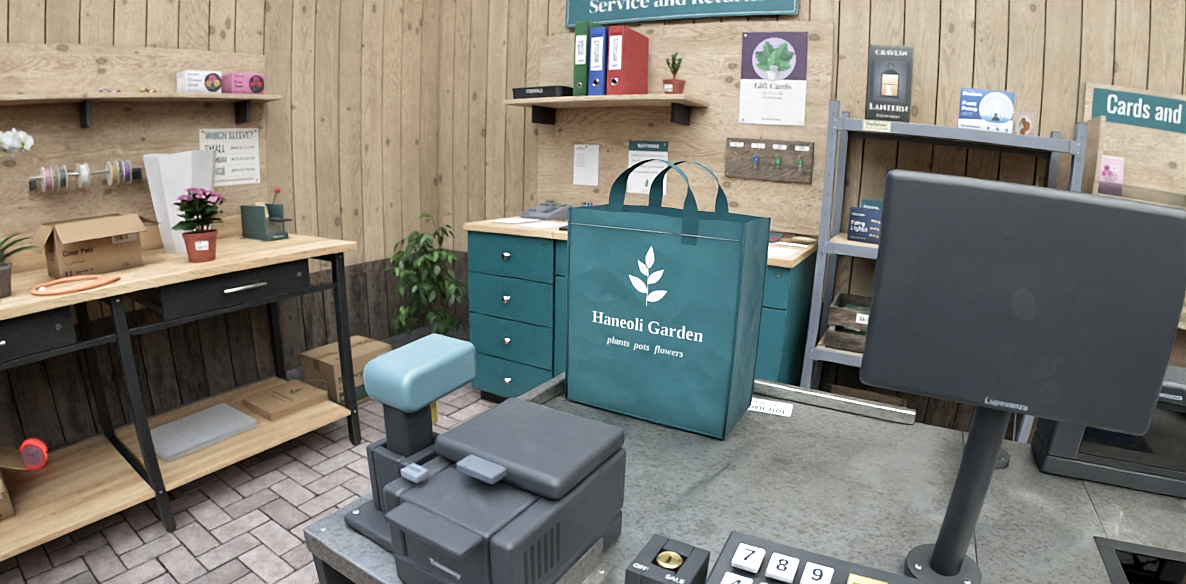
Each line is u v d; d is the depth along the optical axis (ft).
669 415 2.696
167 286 5.239
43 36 4.924
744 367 2.740
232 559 5.252
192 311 5.535
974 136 5.597
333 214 9.485
